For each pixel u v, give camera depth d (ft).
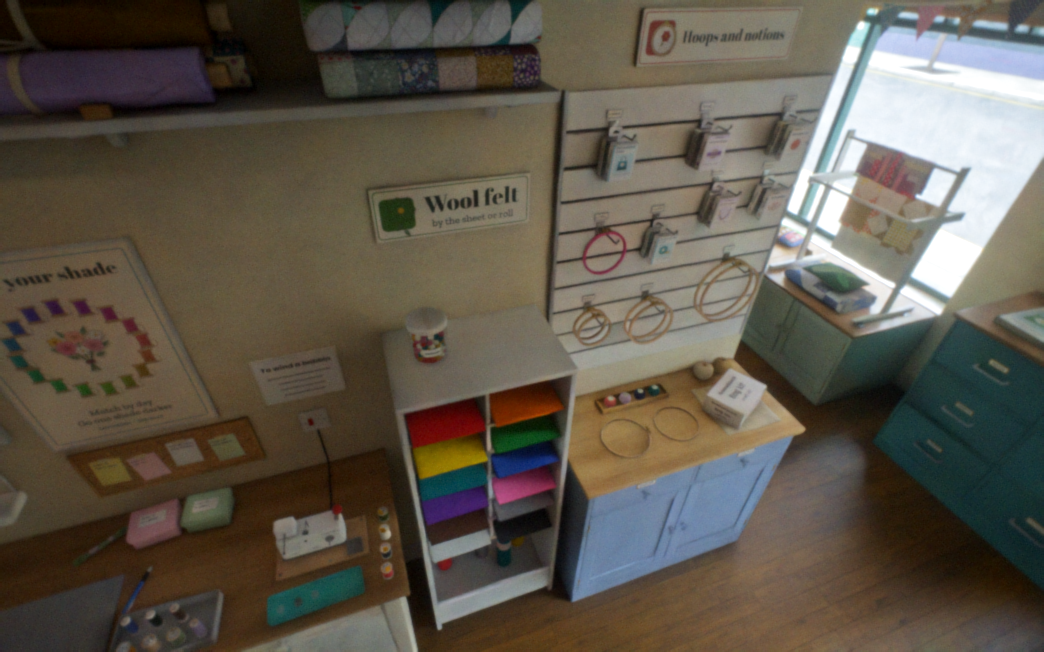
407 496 6.660
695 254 5.756
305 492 5.433
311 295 4.509
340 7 2.722
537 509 5.822
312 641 6.027
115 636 4.183
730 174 5.245
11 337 3.843
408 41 2.912
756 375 10.943
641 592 7.189
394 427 5.830
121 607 4.463
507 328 5.061
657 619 6.901
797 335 10.357
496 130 4.201
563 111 4.235
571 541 6.475
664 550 7.097
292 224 4.087
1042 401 6.895
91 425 4.495
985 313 7.652
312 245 4.244
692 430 6.146
